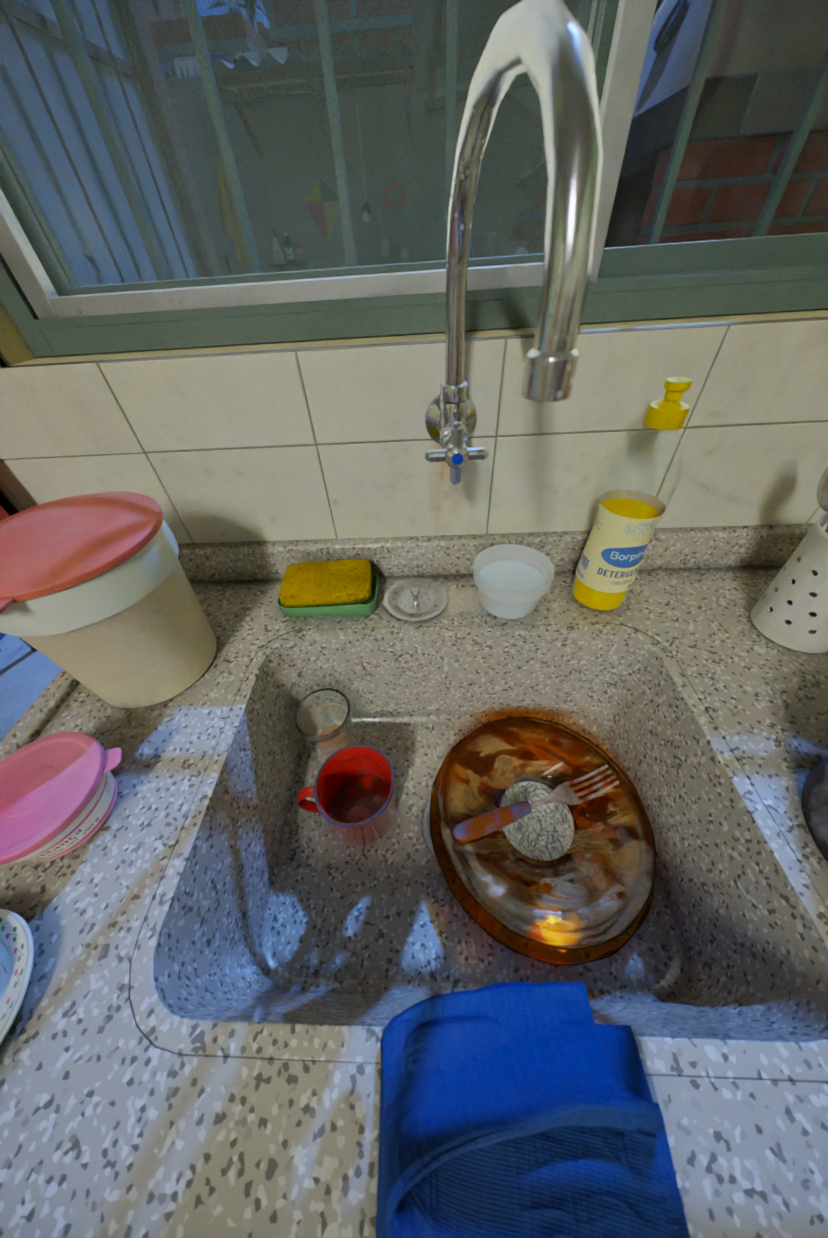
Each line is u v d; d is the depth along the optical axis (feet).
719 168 2.574
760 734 1.120
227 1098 0.687
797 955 0.845
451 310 0.998
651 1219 0.554
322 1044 0.728
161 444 1.408
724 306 1.210
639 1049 0.703
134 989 0.797
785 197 2.653
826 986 0.774
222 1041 0.737
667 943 1.185
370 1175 0.622
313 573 1.549
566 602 1.564
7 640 5.692
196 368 1.235
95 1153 0.652
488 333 1.234
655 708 1.356
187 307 1.255
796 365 1.191
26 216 1.177
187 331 1.289
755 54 2.287
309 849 1.424
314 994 1.076
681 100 2.440
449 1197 0.563
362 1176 0.622
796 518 1.556
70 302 1.253
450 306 0.994
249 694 1.322
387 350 1.189
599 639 1.464
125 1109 0.684
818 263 1.254
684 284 1.176
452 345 1.049
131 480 1.509
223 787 1.136
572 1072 0.653
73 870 0.961
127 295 1.237
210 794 1.080
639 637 1.410
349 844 1.429
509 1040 0.704
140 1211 0.610
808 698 1.195
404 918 1.263
